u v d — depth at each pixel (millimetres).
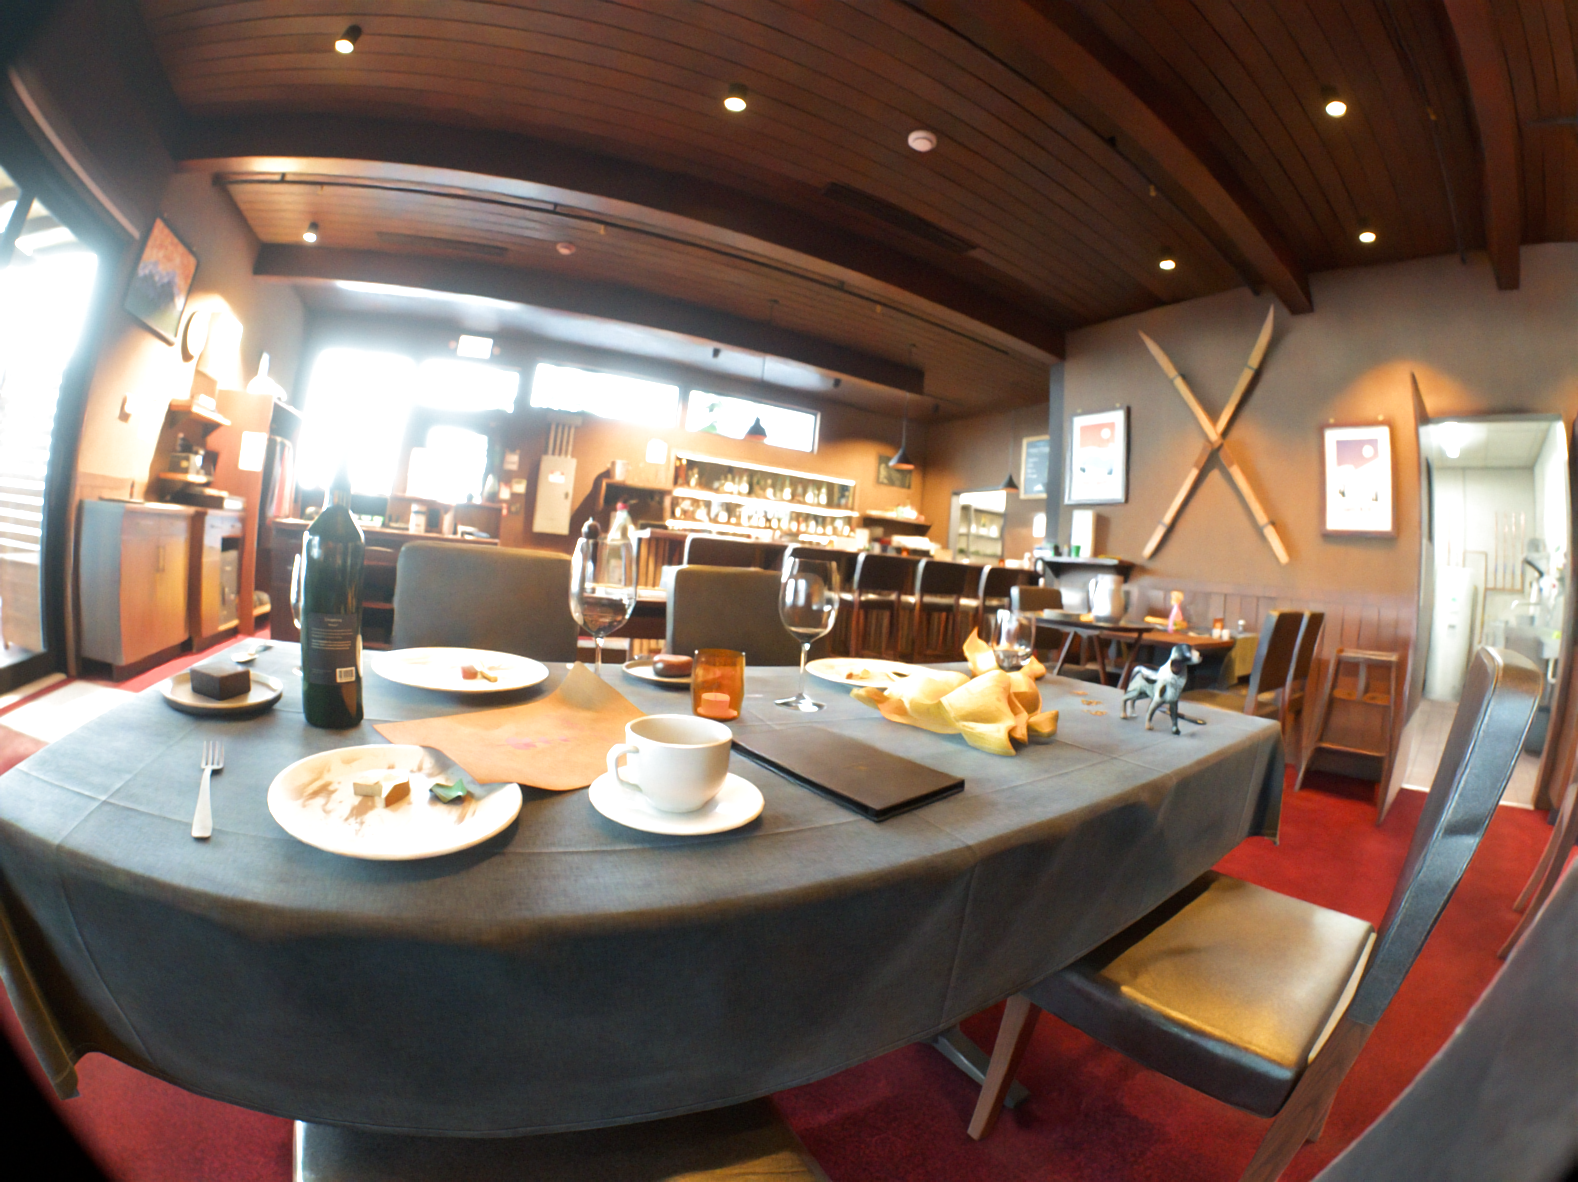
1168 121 1747
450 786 395
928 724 834
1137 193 2572
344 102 1713
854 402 7744
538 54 1794
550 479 5913
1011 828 483
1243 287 3211
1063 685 1222
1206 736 796
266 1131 261
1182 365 3669
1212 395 3466
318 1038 178
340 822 288
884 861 414
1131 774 630
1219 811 731
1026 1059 877
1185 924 674
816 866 399
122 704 284
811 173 2869
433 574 1167
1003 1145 645
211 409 2460
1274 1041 385
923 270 3803
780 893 357
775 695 948
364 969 208
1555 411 1408
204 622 2320
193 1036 116
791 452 7525
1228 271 3077
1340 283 2587
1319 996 433
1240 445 3286
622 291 4538
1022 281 3876
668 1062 306
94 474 1336
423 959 229
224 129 1388
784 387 7303
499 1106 238
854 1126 708
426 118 2058
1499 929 729
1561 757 1191
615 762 415
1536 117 648
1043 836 488
